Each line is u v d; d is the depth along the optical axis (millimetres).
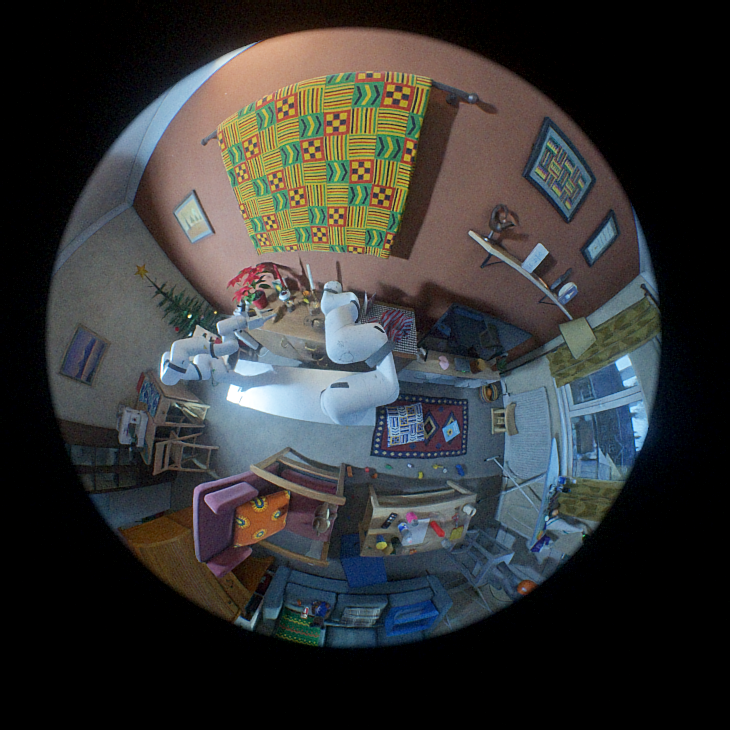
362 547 318
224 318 1888
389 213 422
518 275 439
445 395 1375
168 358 266
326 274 885
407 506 535
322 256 759
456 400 1325
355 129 142
